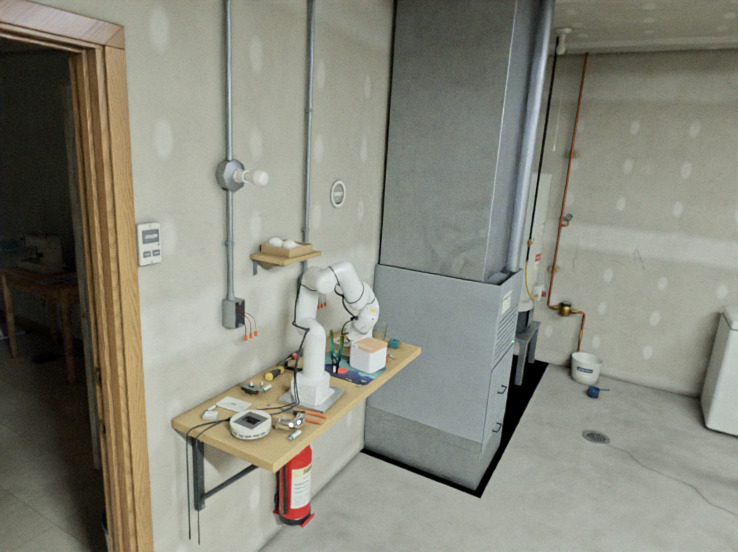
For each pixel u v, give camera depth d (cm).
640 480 296.2
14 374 379.1
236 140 173.2
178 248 158.9
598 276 427.0
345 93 227.9
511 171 268.7
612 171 407.0
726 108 363.4
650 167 393.5
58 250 387.1
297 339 227.3
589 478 295.2
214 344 180.6
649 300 411.2
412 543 237.9
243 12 166.2
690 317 399.1
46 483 263.6
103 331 145.0
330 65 214.1
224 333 184.2
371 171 261.8
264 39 176.9
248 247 187.8
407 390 288.0
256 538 225.2
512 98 245.2
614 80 394.5
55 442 299.0
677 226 391.9
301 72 197.9
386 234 278.0
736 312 356.4
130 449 155.1
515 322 300.0
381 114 260.9
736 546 248.4
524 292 409.0
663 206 394.0
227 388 190.8
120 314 144.5
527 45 253.5
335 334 254.0
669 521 263.2
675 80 375.2
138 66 136.4
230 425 161.4
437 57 245.7
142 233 143.7
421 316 274.6
